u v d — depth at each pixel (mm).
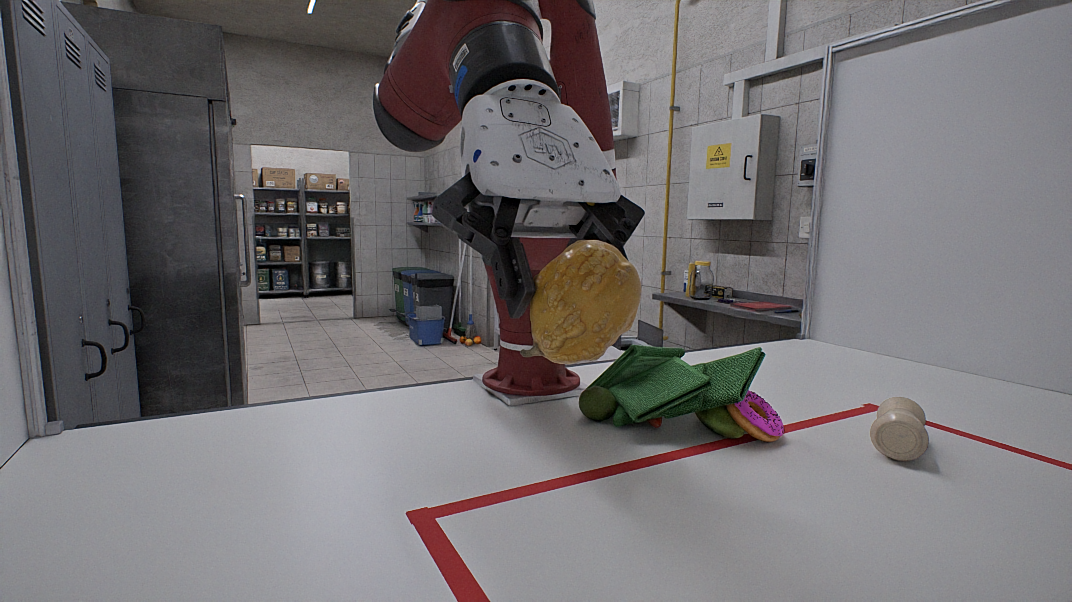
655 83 3166
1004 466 825
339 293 9507
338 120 6706
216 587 526
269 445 857
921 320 1449
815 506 697
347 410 1020
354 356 5144
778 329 2511
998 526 657
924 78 1413
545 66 416
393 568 559
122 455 812
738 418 889
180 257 2204
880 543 618
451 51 438
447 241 6582
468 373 4632
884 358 1497
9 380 811
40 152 1177
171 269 2195
